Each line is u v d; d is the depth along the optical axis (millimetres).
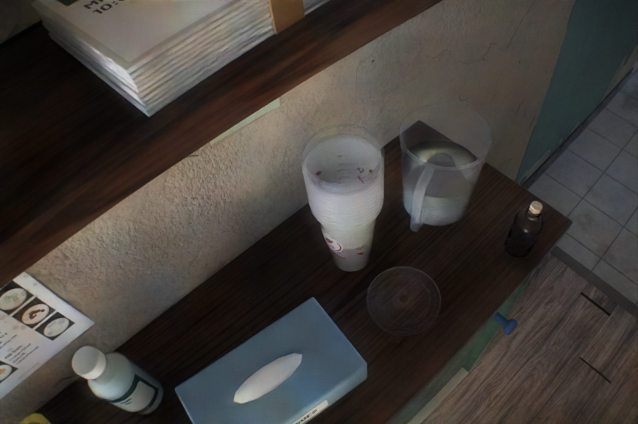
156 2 232
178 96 226
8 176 208
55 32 263
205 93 226
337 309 601
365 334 577
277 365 497
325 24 252
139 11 228
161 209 509
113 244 488
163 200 503
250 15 231
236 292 631
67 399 556
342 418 517
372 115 689
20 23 294
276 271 644
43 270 439
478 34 765
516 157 1395
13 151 219
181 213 536
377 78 640
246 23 233
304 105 571
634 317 1409
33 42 289
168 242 550
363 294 610
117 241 490
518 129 1241
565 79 1286
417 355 553
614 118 1960
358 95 635
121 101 231
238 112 236
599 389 1291
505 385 1345
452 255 630
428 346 558
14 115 238
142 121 219
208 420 473
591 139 1896
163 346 592
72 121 227
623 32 1490
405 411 946
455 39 723
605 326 1407
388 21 272
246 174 575
